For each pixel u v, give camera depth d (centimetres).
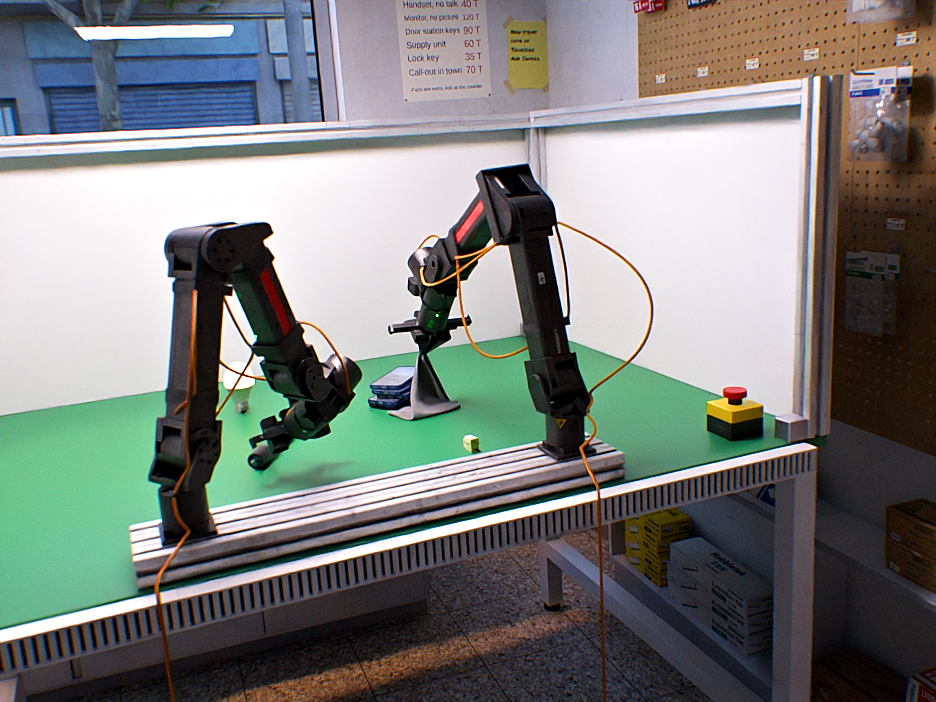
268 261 122.5
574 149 214.4
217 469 152.1
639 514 134.2
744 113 157.7
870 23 163.5
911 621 177.0
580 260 219.5
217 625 232.0
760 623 210.4
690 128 172.3
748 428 150.7
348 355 222.2
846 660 186.1
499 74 288.6
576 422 135.3
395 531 123.3
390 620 255.8
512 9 285.8
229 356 210.7
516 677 225.2
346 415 178.1
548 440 137.5
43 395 196.6
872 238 169.8
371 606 246.4
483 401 181.8
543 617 252.3
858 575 189.1
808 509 153.5
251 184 205.1
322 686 226.7
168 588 111.5
